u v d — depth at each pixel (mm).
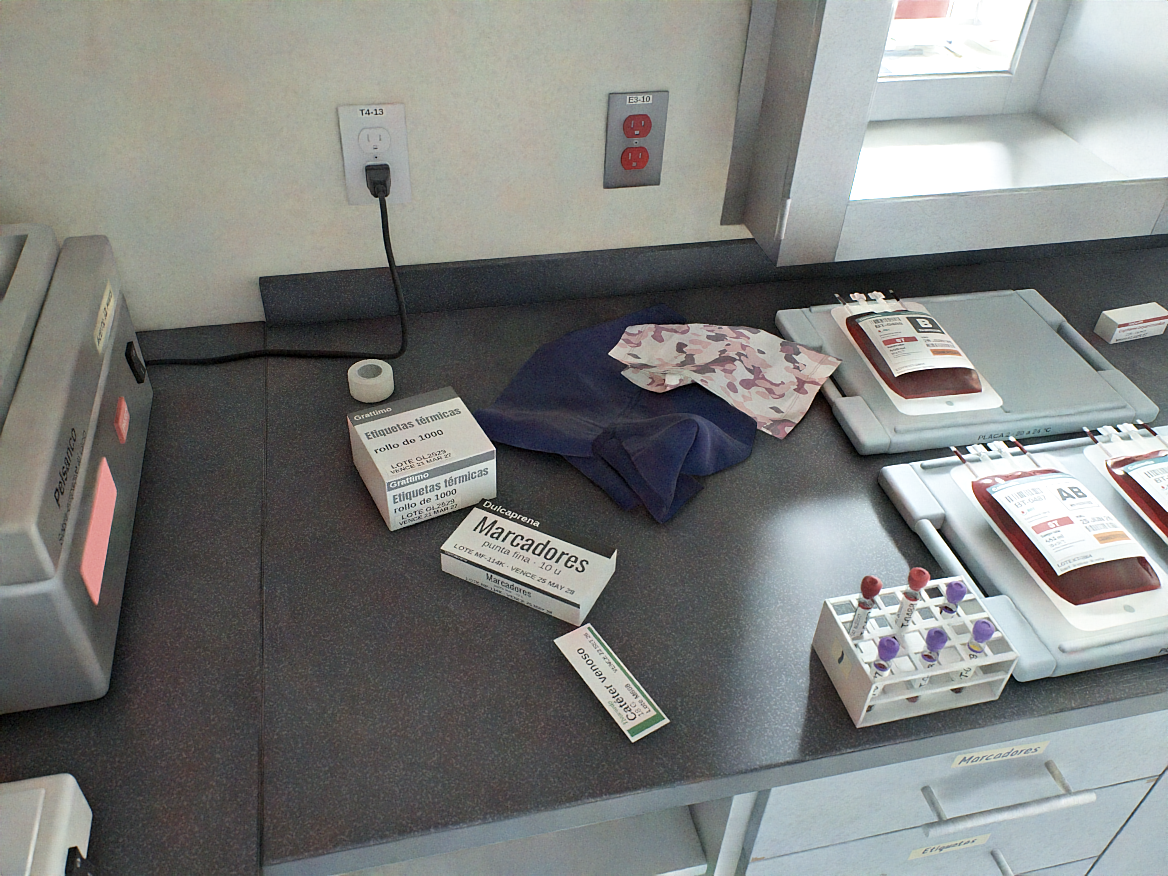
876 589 764
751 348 1157
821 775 796
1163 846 1146
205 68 1013
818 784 855
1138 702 843
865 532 971
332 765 753
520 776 753
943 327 1215
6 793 656
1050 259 1408
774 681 830
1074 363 1168
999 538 938
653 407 1103
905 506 973
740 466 1038
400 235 1180
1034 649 838
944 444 1067
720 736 787
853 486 1021
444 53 1058
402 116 1085
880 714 805
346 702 797
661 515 955
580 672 814
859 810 905
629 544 944
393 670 822
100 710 781
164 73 1007
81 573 739
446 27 1041
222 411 1070
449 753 765
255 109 1050
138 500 961
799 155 1100
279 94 1046
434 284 1212
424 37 1043
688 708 806
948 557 919
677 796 764
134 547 914
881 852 976
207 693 797
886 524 980
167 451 1017
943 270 1371
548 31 1068
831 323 1211
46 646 720
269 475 996
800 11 1053
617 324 1197
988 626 773
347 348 1169
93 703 786
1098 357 1184
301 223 1142
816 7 1018
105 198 1073
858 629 796
